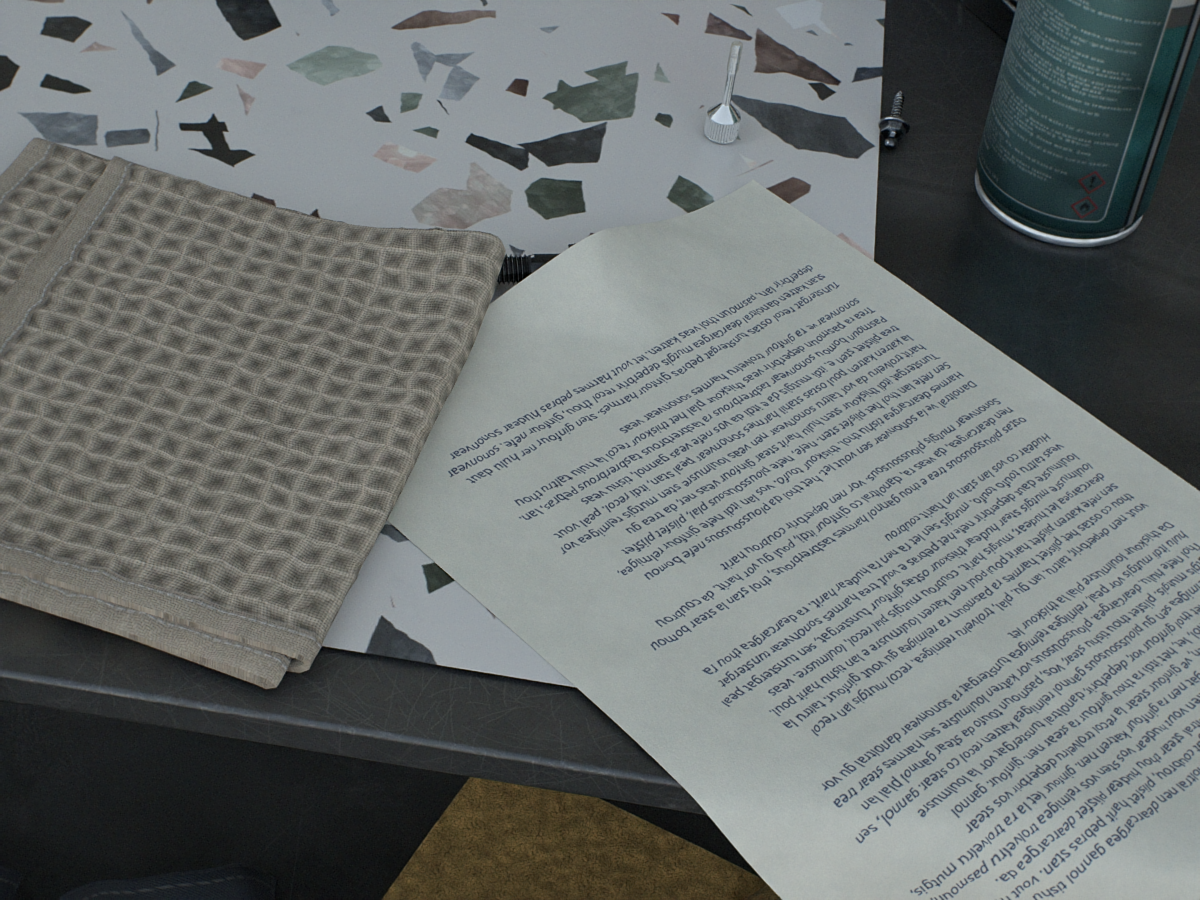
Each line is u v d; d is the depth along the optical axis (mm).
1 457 734
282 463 747
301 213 832
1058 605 757
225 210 828
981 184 904
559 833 1548
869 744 707
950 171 914
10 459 734
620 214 869
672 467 779
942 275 869
